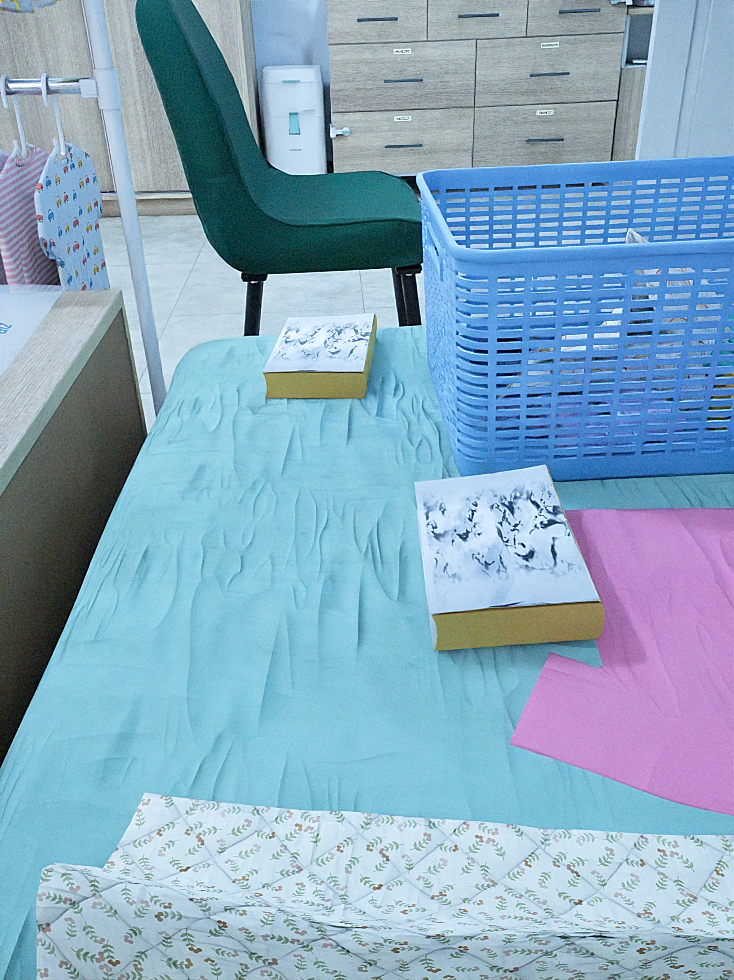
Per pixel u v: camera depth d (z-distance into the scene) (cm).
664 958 31.8
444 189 91.2
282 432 83.4
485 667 53.9
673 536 65.4
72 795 45.4
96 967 33.8
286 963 32.5
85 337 93.4
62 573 81.8
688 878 40.0
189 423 85.8
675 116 251.8
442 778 46.5
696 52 244.5
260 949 32.5
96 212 130.5
